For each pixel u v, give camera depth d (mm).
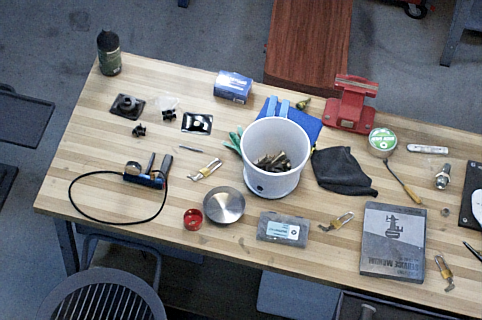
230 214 3396
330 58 4579
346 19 4713
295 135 3409
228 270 4063
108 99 3654
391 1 5173
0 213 4391
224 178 3487
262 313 3964
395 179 3513
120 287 3610
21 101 4015
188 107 3648
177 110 3639
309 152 3311
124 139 3560
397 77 4900
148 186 3456
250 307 3977
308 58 4573
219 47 4958
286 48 4601
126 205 3411
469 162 3542
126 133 3574
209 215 3390
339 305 3245
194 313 3971
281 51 4590
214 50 4946
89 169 3485
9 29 4967
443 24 5101
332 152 3549
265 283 3785
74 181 3448
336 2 4769
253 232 3373
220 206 3411
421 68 4937
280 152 3485
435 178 3522
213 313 3956
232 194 3437
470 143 3611
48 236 4338
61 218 3413
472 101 4837
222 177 3489
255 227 3384
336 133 3612
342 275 3298
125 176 3437
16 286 4202
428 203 3464
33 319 4123
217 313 3957
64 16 5028
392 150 3543
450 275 3302
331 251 3345
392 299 3280
